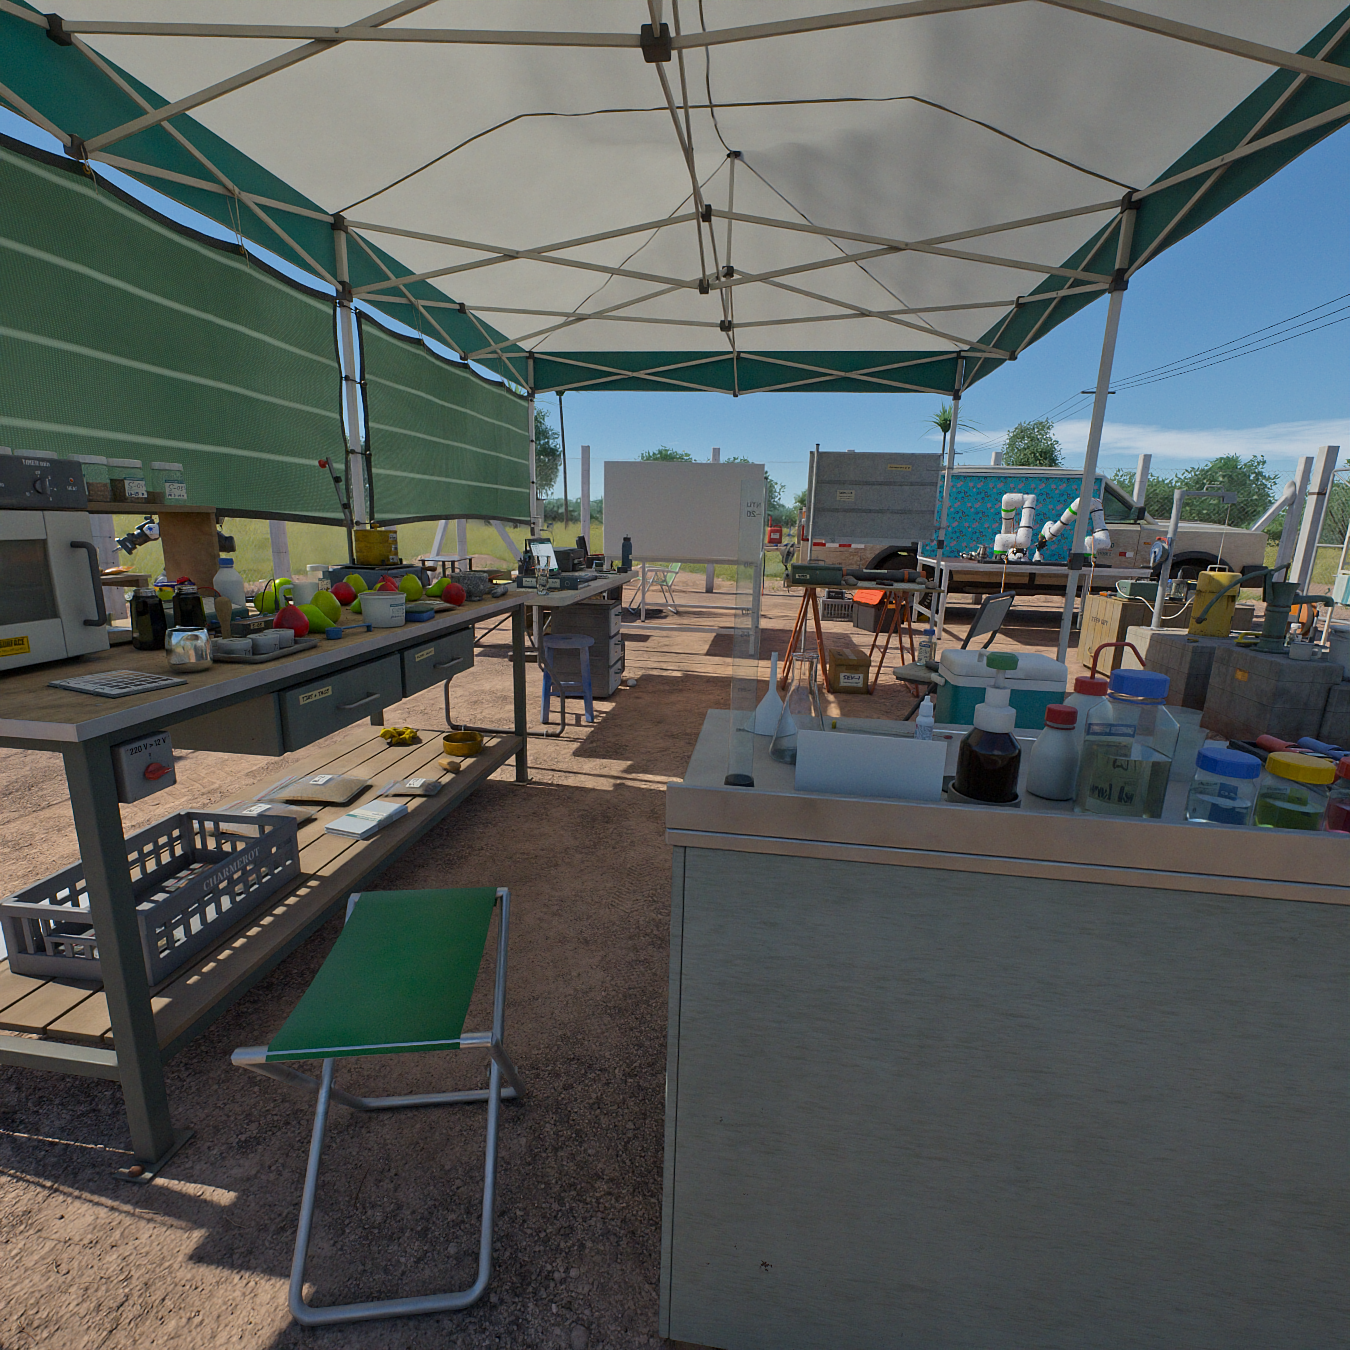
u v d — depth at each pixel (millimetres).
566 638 3810
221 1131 1236
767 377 4757
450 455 3716
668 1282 861
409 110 2373
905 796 747
